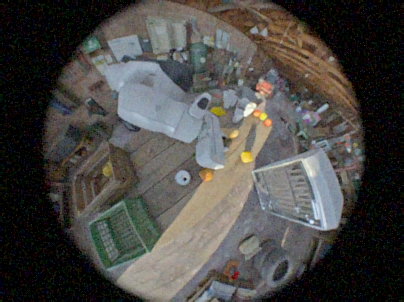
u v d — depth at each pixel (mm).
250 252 570
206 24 813
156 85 129
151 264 420
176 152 459
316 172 305
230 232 771
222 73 2211
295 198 453
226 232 771
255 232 751
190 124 138
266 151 1444
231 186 395
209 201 353
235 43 1584
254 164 1285
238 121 608
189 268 470
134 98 78
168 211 310
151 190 345
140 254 123
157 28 506
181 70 116
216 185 394
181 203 337
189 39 1039
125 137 1305
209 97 142
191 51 1185
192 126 142
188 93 2202
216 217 875
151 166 404
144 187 346
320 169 285
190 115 135
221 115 647
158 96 98
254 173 1133
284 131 1897
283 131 1886
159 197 336
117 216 233
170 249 594
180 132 140
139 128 1384
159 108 102
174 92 148
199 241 696
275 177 725
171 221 288
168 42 818
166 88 134
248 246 607
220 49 1637
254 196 1027
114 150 292
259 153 1403
